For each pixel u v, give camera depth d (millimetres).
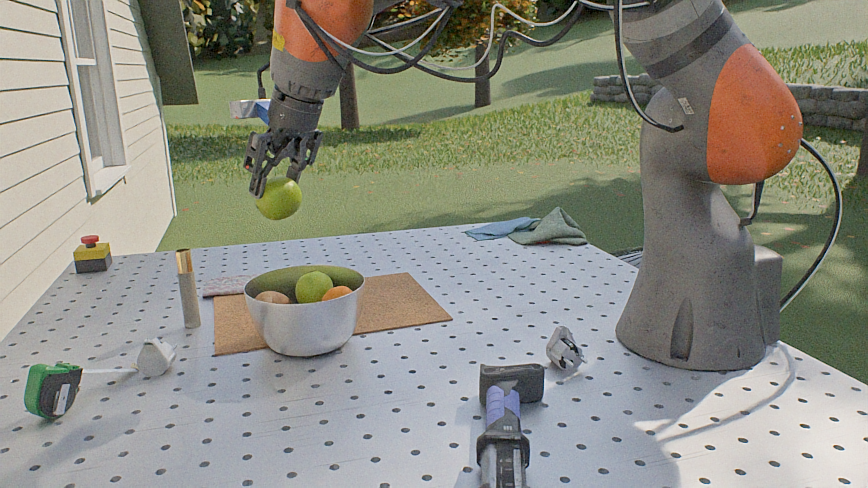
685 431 792
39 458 753
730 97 824
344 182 7235
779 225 5051
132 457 755
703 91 833
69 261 2526
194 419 837
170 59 5293
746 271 948
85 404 877
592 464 730
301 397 891
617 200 6064
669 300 967
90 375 962
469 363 986
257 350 1042
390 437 791
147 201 4432
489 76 837
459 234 1741
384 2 900
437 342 1062
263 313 964
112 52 3588
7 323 1872
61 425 825
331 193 6613
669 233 964
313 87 849
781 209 5601
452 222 5306
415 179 7354
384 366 980
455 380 933
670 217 967
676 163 944
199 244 4759
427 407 860
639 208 5716
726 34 816
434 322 1141
